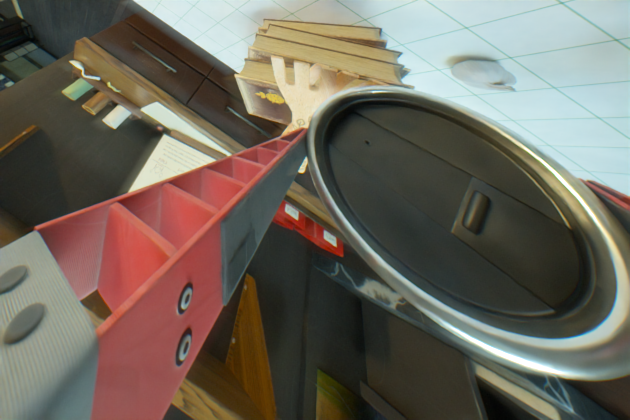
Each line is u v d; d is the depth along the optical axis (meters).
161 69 0.623
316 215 0.580
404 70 0.236
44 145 0.636
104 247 0.050
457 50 0.268
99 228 0.051
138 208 0.057
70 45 3.491
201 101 0.612
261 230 0.058
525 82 0.257
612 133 0.251
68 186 0.602
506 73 0.238
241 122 0.626
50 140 0.650
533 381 0.390
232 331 0.560
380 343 0.587
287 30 0.315
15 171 0.575
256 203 0.059
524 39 0.231
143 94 0.582
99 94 0.699
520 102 0.275
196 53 0.728
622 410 0.439
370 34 0.291
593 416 0.397
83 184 0.618
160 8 0.500
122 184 0.658
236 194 0.062
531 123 0.286
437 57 0.285
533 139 0.299
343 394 0.561
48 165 0.612
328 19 0.322
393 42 0.299
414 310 0.523
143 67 0.601
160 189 0.062
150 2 0.503
